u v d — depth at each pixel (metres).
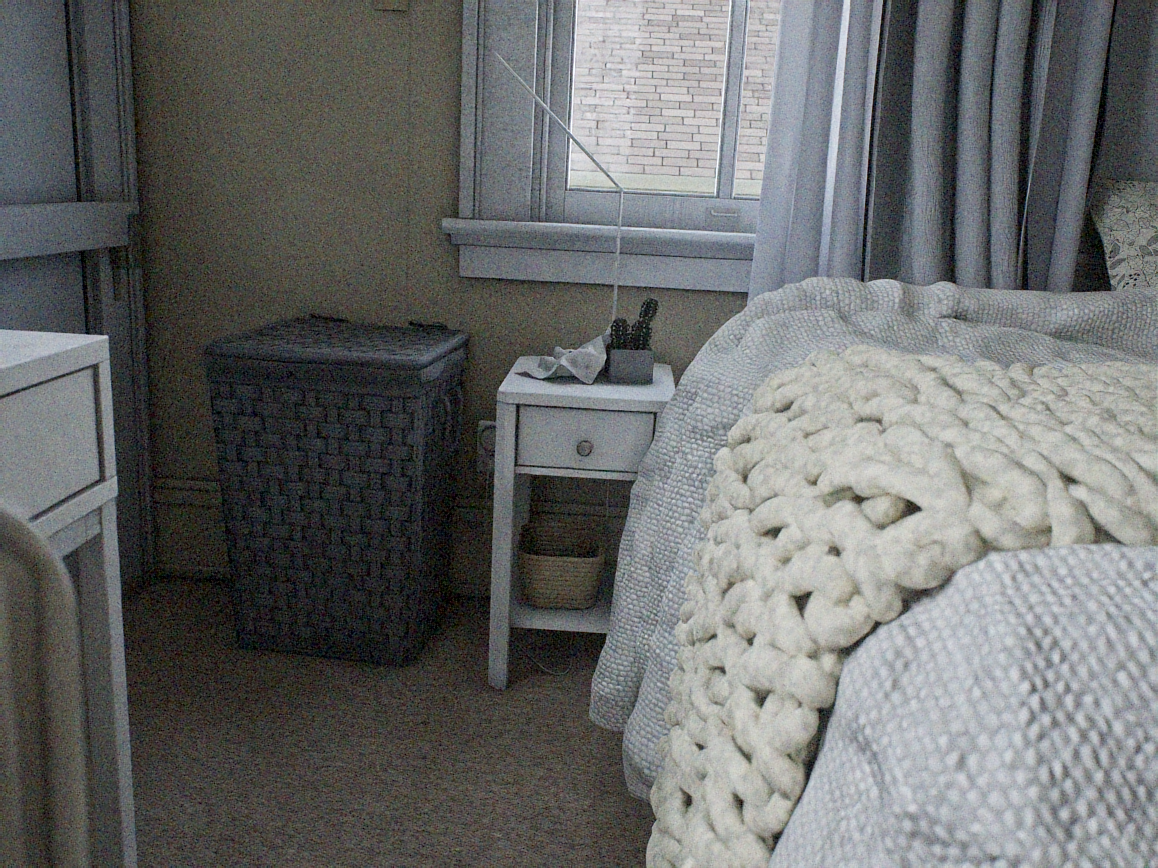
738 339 1.515
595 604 2.000
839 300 1.501
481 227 2.098
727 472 0.990
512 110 2.071
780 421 0.902
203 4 2.069
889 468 0.674
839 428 0.797
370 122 2.108
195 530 2.325
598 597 2.034
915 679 0.590
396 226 2.156
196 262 2.194
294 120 2.115
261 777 1.602
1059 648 0.545
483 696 1.886
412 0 2.049
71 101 1.953
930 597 0.628
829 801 0.616
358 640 1.977
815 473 0.770
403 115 2.102
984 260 1.892
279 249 2.179
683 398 1.504
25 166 1.806
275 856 1.422
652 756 1.299
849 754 0.616
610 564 2.297
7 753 0.251
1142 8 1.969
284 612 1.983
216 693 1.847
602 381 1.910
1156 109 2.008
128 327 2.179
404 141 2.114
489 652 1.915
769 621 0.708
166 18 2.079
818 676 0.638
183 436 2.288
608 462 1.814
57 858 0.276
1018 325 1.539
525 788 1.610
